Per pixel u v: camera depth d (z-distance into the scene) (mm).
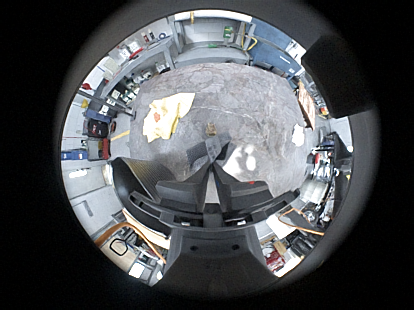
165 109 336
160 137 339
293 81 837
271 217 939
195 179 70
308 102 442
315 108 1516
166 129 333
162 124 330
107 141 724
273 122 381
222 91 376
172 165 332
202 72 382
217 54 536
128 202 109
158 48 233
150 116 327
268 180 353
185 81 371
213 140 111
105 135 730
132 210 96
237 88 384
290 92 430
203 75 380
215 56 530
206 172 89
